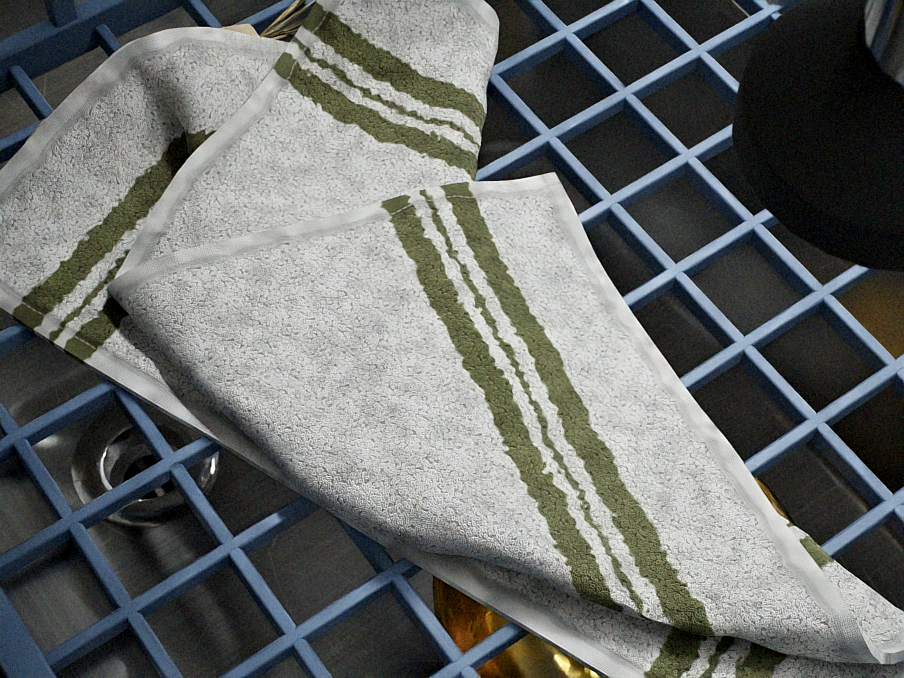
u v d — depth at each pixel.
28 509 0.634
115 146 0.685
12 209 0.674
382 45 0.717
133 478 0.625
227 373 0.624
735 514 0.604
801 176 0.319
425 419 0.606
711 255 0.689
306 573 0.892
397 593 0.607
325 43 0.713
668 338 0.978
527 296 0.656
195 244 0.663
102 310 0.660
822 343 0.876
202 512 0.619
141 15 0.760
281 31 0.715
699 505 0.607
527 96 1.009
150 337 0.648
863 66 0.312
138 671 0.601
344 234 0.659
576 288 0.670
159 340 0.641
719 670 0.587
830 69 0.316
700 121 0.866
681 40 0.753
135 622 0.595
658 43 0.862
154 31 0.777
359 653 0.869
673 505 0.607
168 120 0.693
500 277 0.658
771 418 0.952
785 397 0.654
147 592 0.601
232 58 0.691
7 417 0.638
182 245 0.664
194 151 0.684
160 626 0.873
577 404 0.625
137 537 0.900
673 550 0.597
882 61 0.307
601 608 0.598
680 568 0.593
